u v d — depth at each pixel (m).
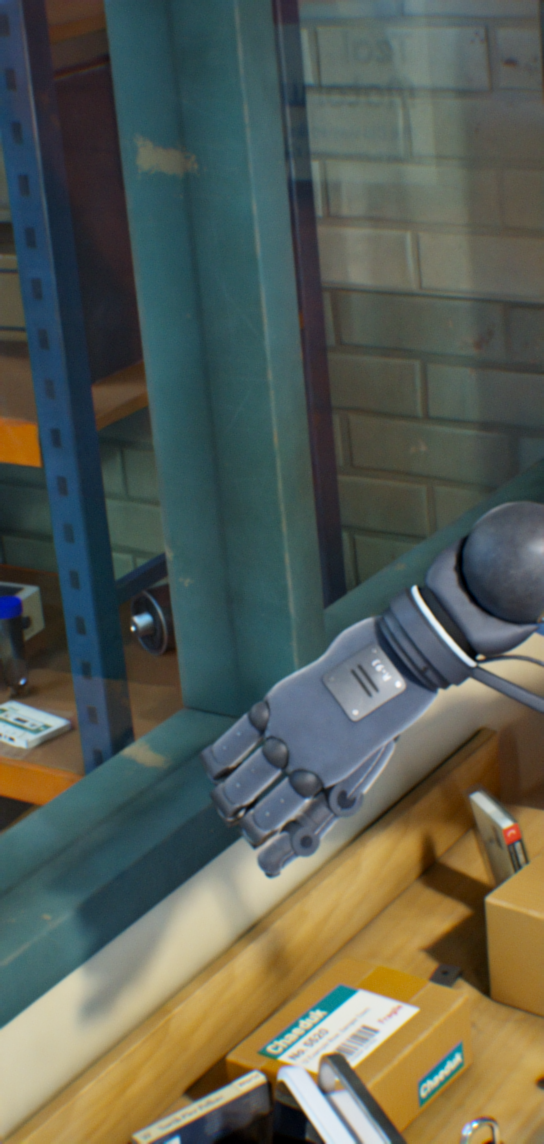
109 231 2.238
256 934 1.636
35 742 2.365
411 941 1.739
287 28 2.325
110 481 2.793
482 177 2.335
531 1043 1.592
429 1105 1.533
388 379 2.496
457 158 2.345
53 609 2.731
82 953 1.461
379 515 2.574
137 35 1.513
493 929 1.622
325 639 1.672
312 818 1.275
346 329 2.506
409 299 2.444
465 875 1.829
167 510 1.658
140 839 1.528
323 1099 1.338
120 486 2.787
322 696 1.269
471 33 2.277
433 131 2.347
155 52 1.510
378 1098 1.472
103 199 2.222
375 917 1.779
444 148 2.348
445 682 1.277
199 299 1.568
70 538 2.165
